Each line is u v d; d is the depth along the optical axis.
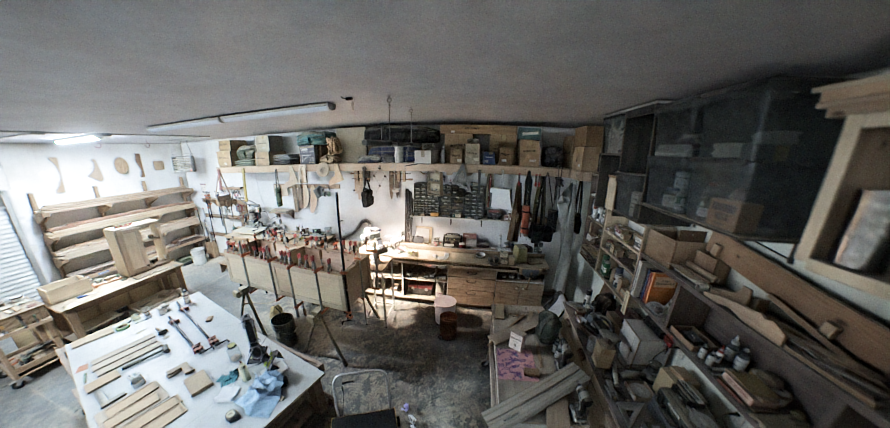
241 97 1.534
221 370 1.817
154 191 4.639
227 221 5.475
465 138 3.527
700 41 0.671
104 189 3.931
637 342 1.653
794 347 0.769
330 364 2.862
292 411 1.988
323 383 2.587
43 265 3.213
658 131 1.472
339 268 3.403
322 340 3.259
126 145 4.203
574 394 1.586
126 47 0.689
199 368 1.810
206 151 5.091
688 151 1.216
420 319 3.799
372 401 2.409
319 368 1.982
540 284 3.682
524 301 3.792
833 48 0.596
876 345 0.621
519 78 1.281
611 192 2.238
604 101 1.652
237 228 5.189
